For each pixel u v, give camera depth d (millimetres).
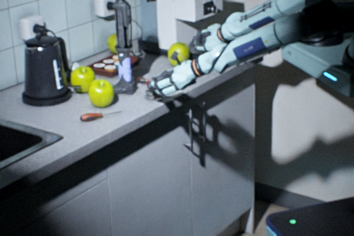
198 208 3003
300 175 3586
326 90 3350
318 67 2617
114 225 2542
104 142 2342
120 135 2404
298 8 2444
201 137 2865
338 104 3337
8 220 2110
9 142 2435
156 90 2431
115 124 2412
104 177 2442
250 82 3166
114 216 2532
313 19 2076
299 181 3601
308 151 3513
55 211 2271
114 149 2458
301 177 3586
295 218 3083
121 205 2553
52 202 2252
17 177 2066
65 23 2973
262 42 2167
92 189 2402
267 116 3587
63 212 2304
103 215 2479
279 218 3087
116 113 2504
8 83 2780
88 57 3127
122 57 2631
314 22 2075
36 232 2218
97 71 2884
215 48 2277
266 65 3496
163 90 2394
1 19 2692
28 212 2172
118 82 2677
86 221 2408
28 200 2162
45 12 2868
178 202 2864
